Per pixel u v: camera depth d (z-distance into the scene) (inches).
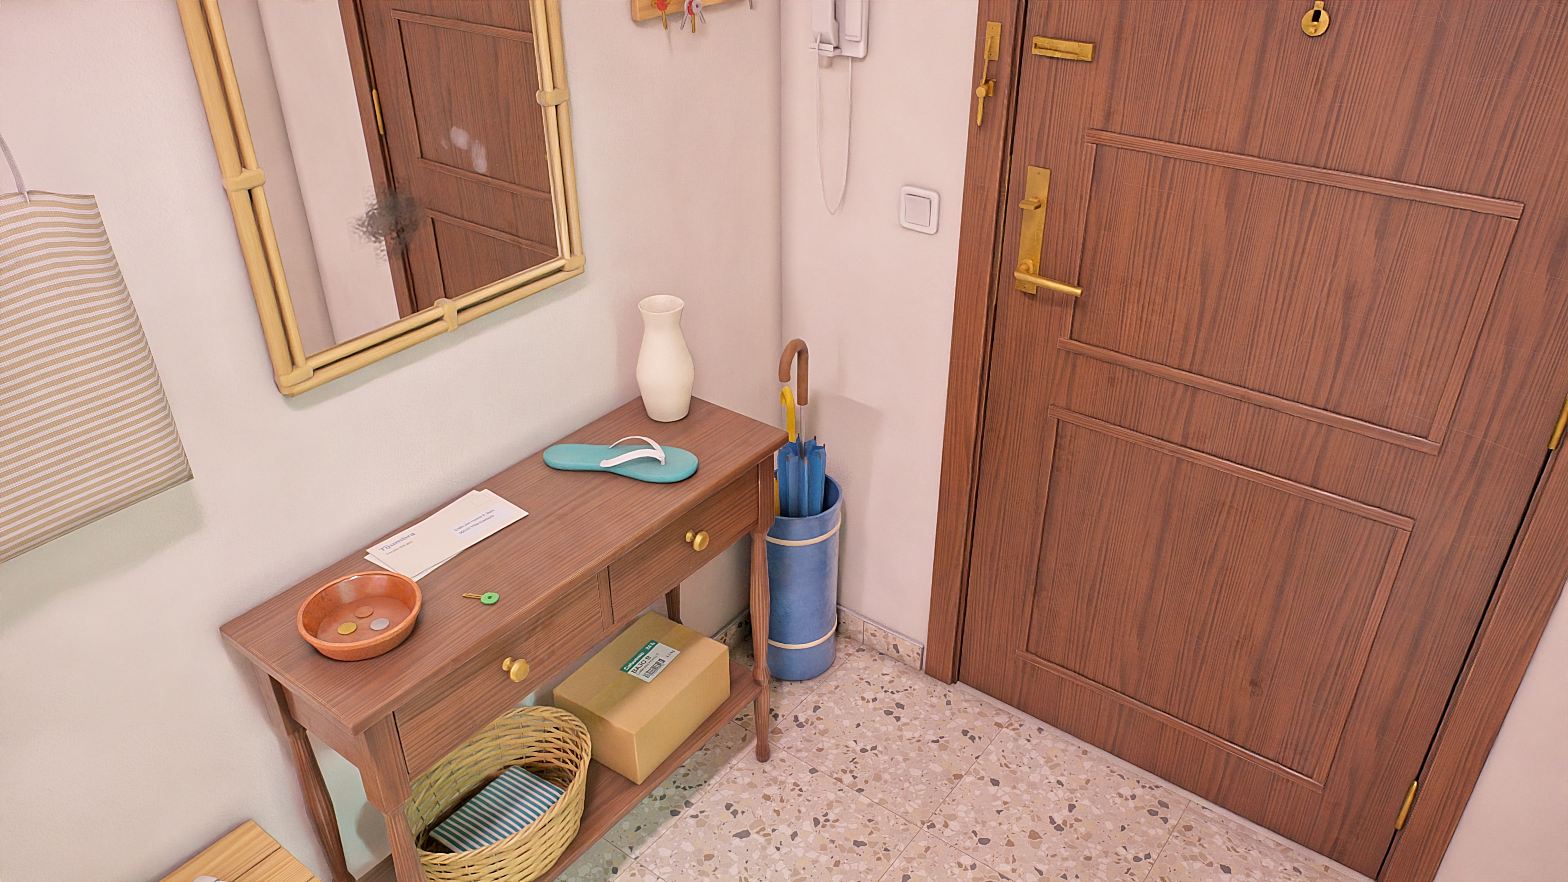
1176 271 73.12
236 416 58.48
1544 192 59.03
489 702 63.18
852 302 90.67
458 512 69.78
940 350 87.25
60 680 55.34
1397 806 79.35
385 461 67.11
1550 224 59.45
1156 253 73.45
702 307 86.93
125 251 51.52
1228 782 87.59
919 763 93.61
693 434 78.18
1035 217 77.55
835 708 99.17
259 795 67.32
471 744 81.19
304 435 62.10
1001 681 98.19
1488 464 66.27
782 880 83.79
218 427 57.87
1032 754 94.40
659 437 77.85
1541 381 62.76
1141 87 69.62
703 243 84.61
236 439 58.89
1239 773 86.59
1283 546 76.49
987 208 78.94
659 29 74.10
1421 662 73.86
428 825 77.68
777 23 83.55
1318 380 70.38
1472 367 64.64
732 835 87.36
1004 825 88.05
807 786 91.55
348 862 74.98
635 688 81.90
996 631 96.10
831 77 83.05
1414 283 64.69
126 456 51.18
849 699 100.13
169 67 50.58
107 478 50.83
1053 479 85.91
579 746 78.23
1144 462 80.43
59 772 56.78
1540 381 62.79
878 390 92.84
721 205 84.92
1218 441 76.24
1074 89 72.28
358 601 61.99
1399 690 75.63
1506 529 67.16
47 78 46.89
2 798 54.85
